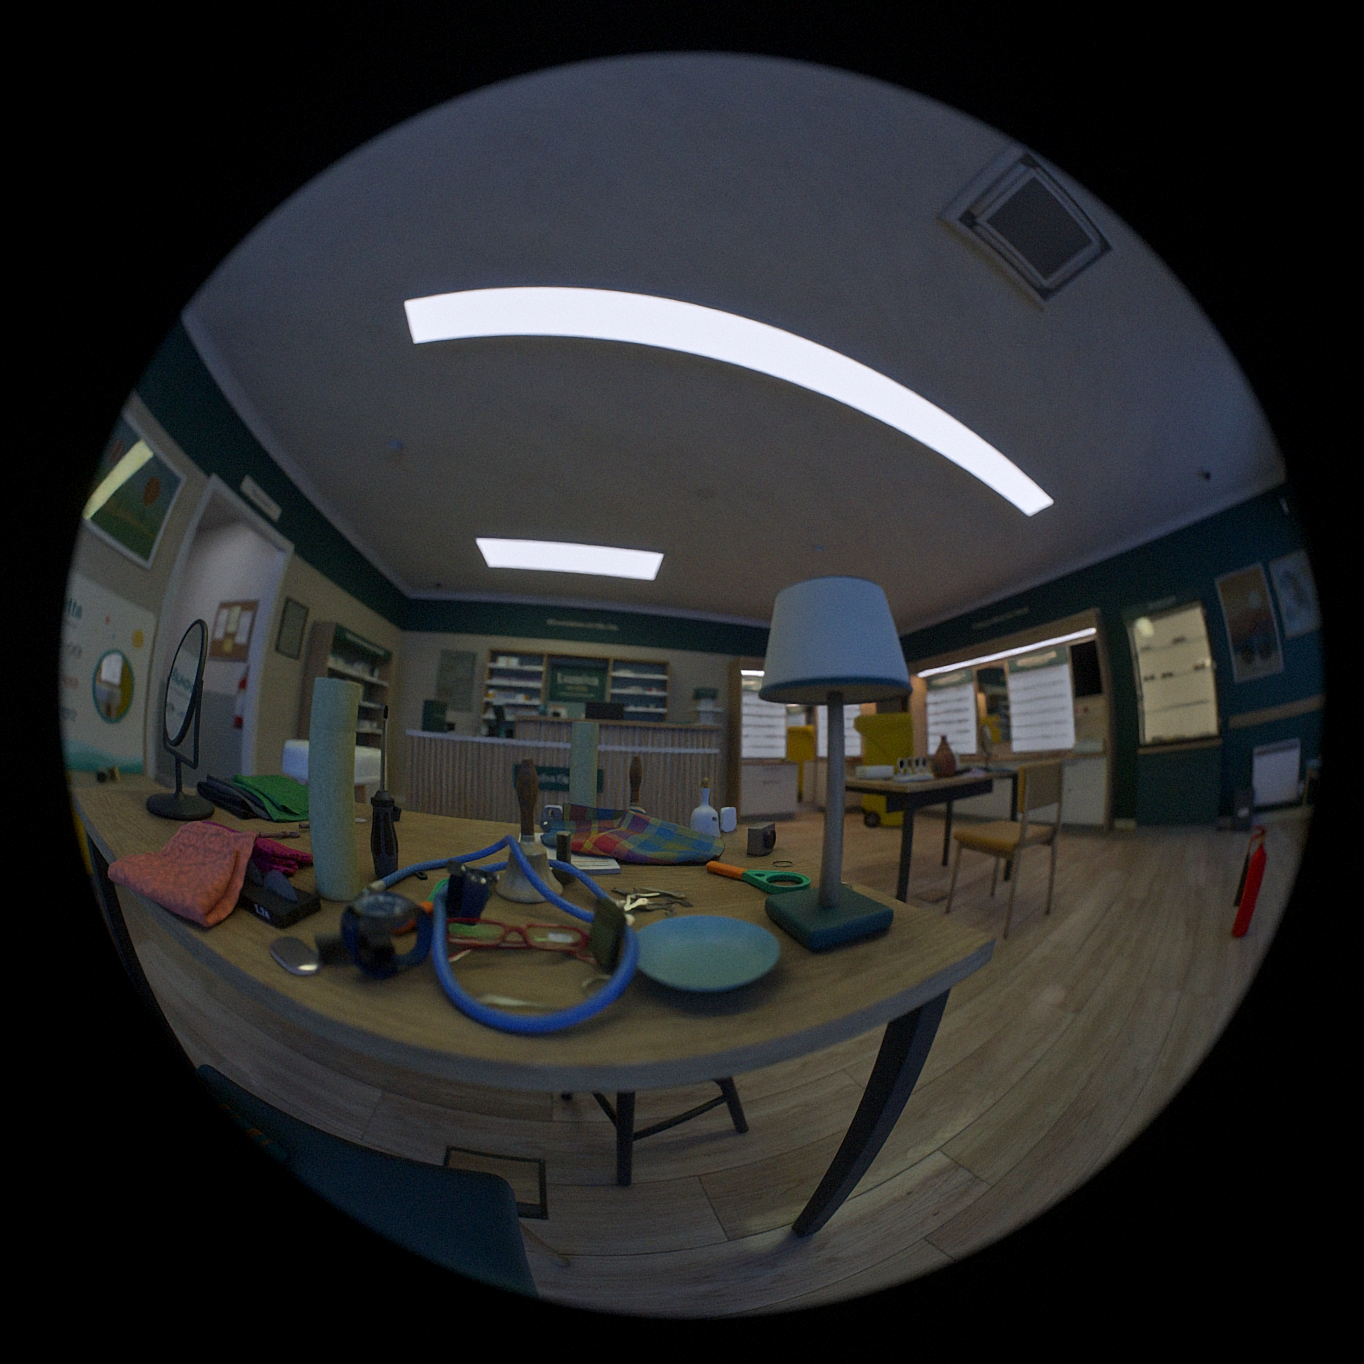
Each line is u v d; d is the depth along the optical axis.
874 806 3.829
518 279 0.831
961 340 0.955
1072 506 1.760
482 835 0.577
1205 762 0.913
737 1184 0.276
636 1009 0.189
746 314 1.091
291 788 0.453
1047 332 0.656
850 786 1.928
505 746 2.268
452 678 4.062
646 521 2.880
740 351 1.297
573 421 1.773
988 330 0.831
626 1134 0.338
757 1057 0.152
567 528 2.945
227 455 0.725
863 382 1.371
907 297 0.841
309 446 1.320
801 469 2.169
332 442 1.391
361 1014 0.105
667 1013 0.186
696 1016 0.184
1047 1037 0.415
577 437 1.908
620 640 4.707
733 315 1.097
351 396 1.126
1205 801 0.843
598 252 0.774
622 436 1.928
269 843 0.211
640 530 3.016
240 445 0.804
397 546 2.890
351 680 2.626
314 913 0.180
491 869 0.376
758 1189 0.256
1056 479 1.583
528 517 2.734
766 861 0.546
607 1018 0.175
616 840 0.540
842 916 0.286
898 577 3.568
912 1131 0.325
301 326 0.506
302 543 1.815
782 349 1.260
